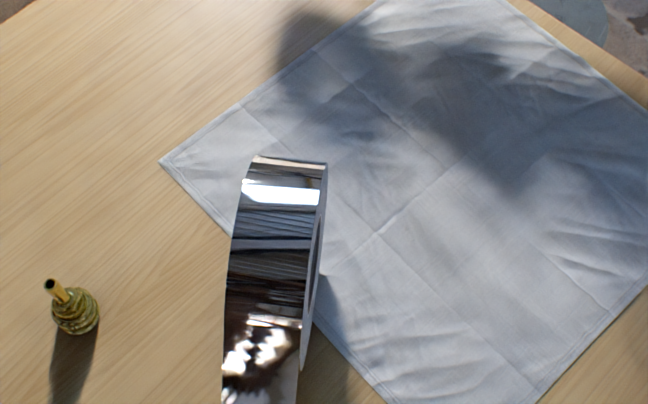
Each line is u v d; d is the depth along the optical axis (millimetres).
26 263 604
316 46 704
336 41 707
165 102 677
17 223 621
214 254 606
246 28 717
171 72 693
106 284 595
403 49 702
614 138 654
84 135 661
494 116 665
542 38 707
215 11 727
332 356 566
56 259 605
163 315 582
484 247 606
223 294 590
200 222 620
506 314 579
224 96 680
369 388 554
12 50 707
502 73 688
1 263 604
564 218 618
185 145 654
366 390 554
